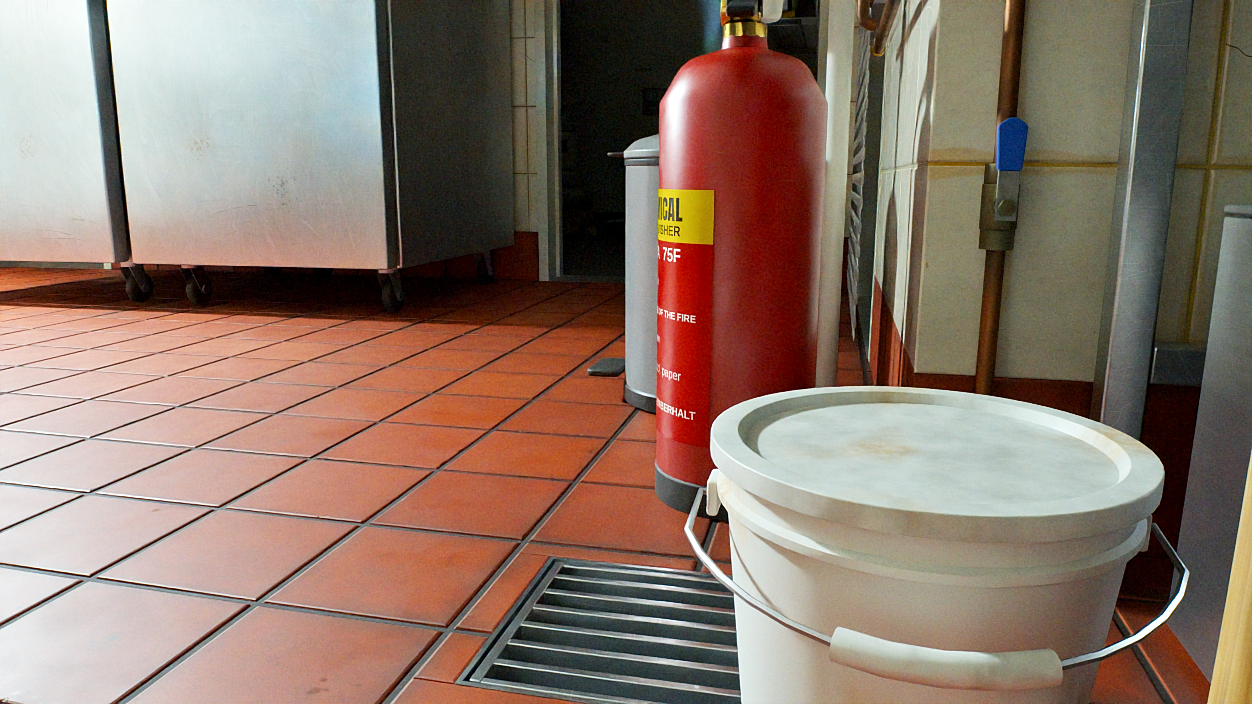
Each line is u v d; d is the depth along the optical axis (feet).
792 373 2.655
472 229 7.754
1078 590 1.173
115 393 4.272
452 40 7.142
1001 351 2.396
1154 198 2.017
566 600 2.235
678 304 2.660
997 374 2.410
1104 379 2.133
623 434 3.624
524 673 1.897
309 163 6.288
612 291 8.171
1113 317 2.094
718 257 2.551
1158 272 2.047
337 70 6.091
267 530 2.615
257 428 3.684
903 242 3.064
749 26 2.583
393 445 3.461
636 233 3.868
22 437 3.530
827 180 3.752
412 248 6.660
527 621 2.093
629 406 4.087
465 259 9.151
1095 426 1.486
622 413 3.944
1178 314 2.281
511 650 1.995
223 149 6.427
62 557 2.408
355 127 6.148
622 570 2.373
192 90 6.387
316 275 9.007
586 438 3.566
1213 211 2.211
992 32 2.238
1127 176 2.029
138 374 4.717
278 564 2.386
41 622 2.050
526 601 2.224
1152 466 1.276
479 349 5.404
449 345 5.529
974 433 1.513
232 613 2.110
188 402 4.114
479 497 2.899
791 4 12.389
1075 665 1.066
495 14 7.997
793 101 2.468
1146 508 1.168
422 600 2.189
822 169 2.623
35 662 1.877
